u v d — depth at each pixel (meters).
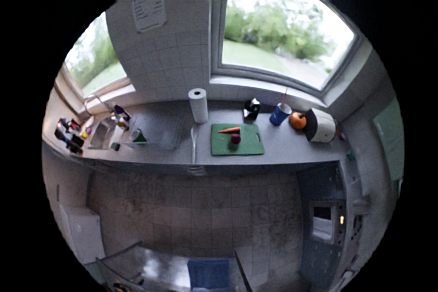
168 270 0.665
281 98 0.786
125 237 0.858
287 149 0.681
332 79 0.581
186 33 0.336
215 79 0.696
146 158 0.566
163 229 1.054
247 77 0.757
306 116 0.735
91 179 1.087
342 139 0.790
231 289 0.694
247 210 1.271
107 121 0.733
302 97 0.742
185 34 0.340
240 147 0.642
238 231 1.142
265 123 0.765
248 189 1.396
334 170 0.787
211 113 0.760
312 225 0.905
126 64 0.392
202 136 0.666
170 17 0.225
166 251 0.915
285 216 1.244
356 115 0.662
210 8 0.241
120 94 0.599
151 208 1.151
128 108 0.742
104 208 0.956
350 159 0.697
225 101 0.835
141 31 0.239
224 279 0.680
